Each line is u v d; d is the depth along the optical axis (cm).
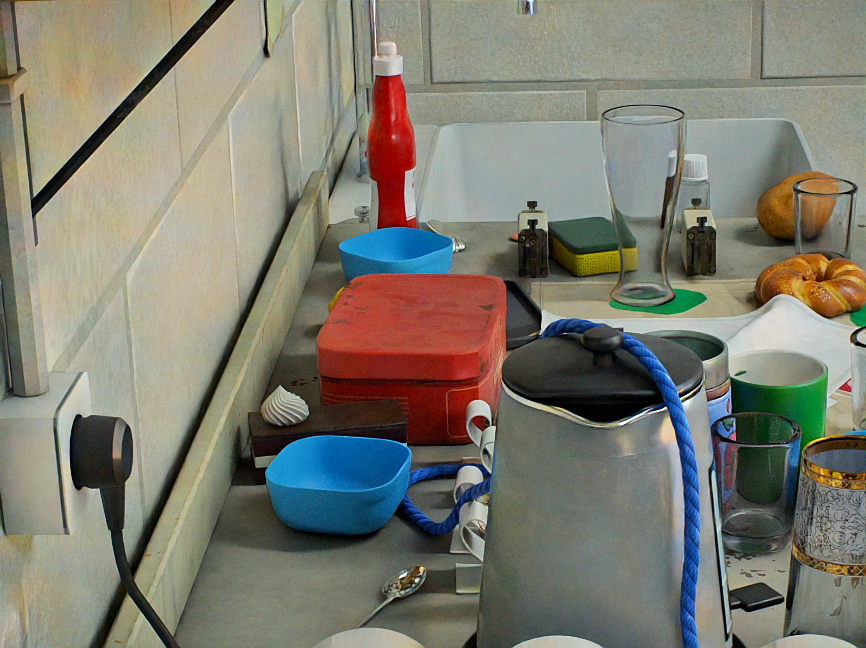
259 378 175.2
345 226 225.6
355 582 144.0
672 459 117.6
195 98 166.1
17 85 103.3
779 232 212.9
